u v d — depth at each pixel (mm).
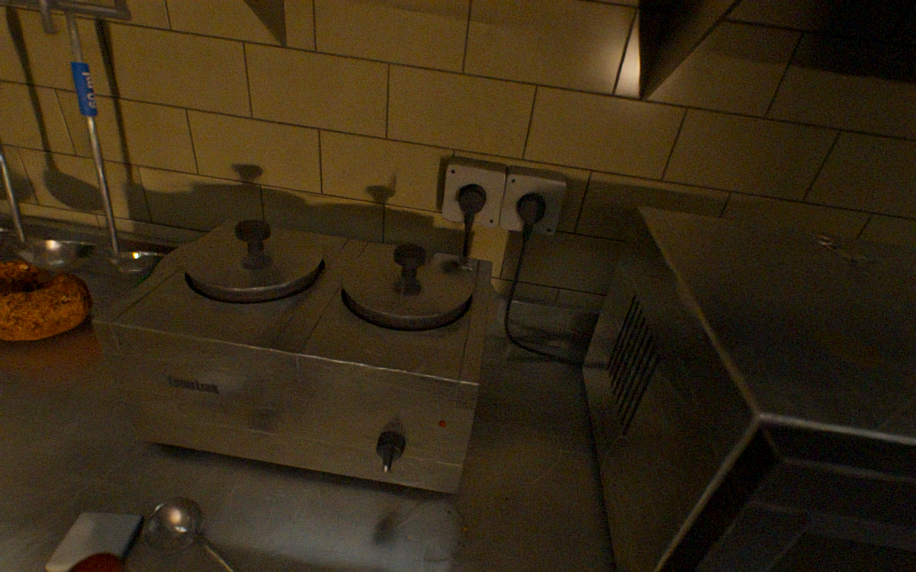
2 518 463
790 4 542
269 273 516
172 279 521
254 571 450
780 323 391
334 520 502
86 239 790
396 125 663
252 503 506
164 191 758
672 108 613
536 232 680
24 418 561
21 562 433
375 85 638
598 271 750
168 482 515
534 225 675
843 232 675
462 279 558
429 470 512
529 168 667
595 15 568
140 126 704
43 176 768
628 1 557
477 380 442
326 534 488
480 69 613
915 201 642
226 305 492
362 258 573
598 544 515
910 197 640
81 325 708
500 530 515
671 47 524
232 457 551
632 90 607
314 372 452
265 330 465
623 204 688
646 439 455
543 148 658
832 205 657
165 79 664
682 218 576
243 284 496
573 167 669
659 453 422
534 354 781
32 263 568
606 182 674
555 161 666
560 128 642
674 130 627
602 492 571
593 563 496
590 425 662
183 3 610
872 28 546
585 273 755
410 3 582
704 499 341
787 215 671
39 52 663
